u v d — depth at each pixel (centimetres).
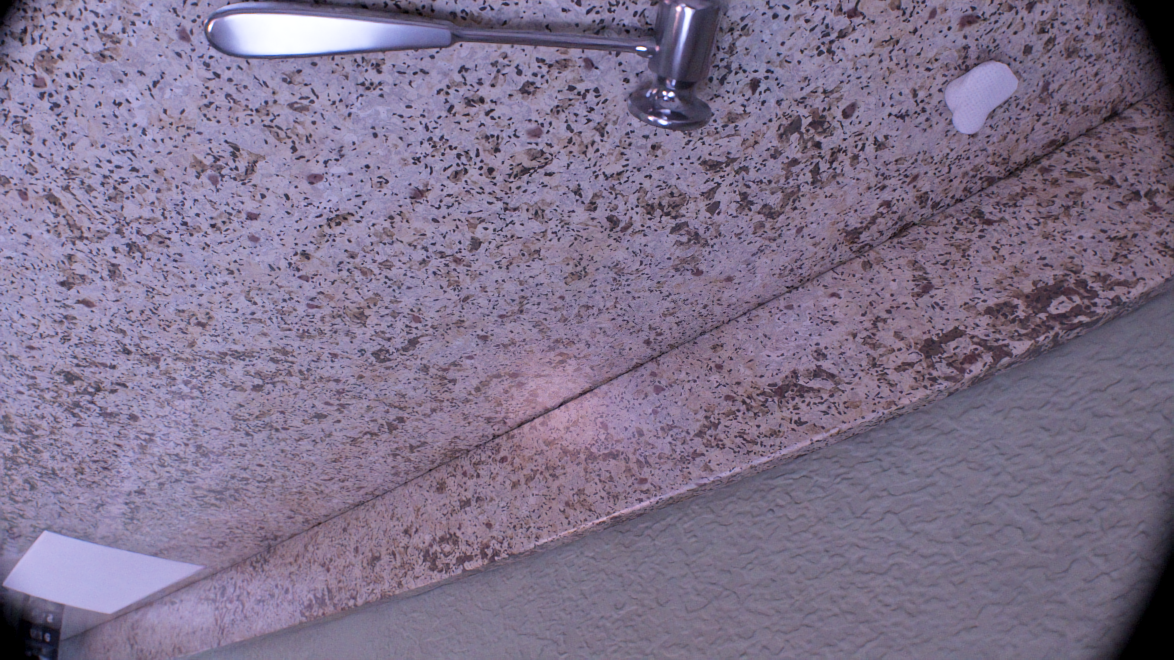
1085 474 23.7
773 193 29.2
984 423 27.7
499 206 27.5
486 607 42.7
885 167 28.6
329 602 51.6
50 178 22.1
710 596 32.8
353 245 28.2
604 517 37.3
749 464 32.8
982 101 23.9
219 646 61.7
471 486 46.4
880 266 32.8
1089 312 24.7
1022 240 28.1
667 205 28.9
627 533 38.1
